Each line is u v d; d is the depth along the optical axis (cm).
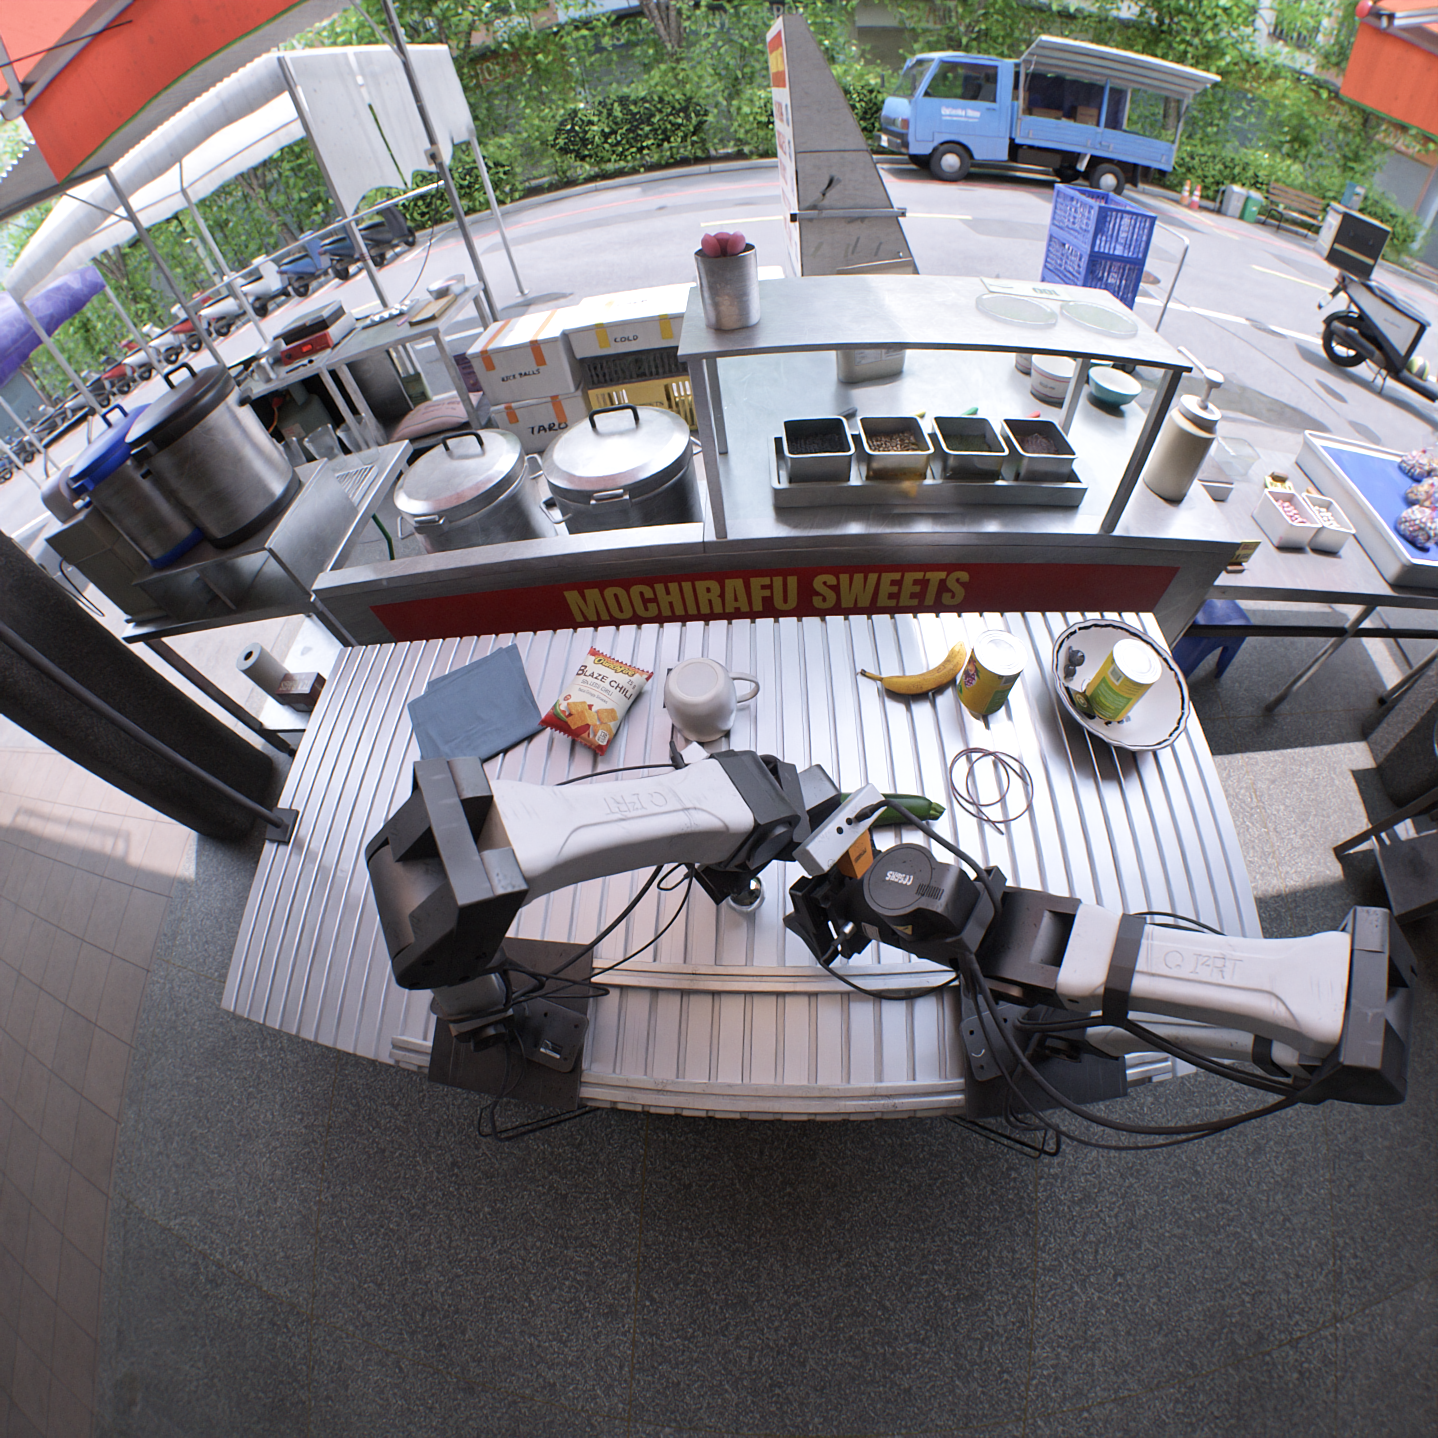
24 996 143.4
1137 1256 75.4
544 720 82.4
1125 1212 82.5
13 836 195.5
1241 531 102.1
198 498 87.8
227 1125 117.9
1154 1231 77.5
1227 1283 63.3
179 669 140.6
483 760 84.3
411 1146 115.3
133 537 94.6
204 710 159.4
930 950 36.4
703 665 77.2
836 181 163.6
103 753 119.5
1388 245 498.5
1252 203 539.3
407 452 142.3
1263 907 111.3
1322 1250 57.7
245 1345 78.5
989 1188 94.4
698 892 70.0
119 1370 64.5
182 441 78.3
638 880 71.9
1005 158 537.1
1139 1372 58.0
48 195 118.4
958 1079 51.2
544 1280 95.1
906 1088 51.3
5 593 86.7
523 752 84.9
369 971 69.6
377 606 107.4
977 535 84.9
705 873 57.9
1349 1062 14.7
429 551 129.5
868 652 85.4
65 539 94.5
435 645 100.1
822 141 151.3
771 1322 85.2
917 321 62.9
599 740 80.3
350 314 236.0
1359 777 120.1
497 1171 111.1
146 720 134.1
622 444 114.7
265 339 451.5
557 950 64.7
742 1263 94.3
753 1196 102.9
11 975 149.3
